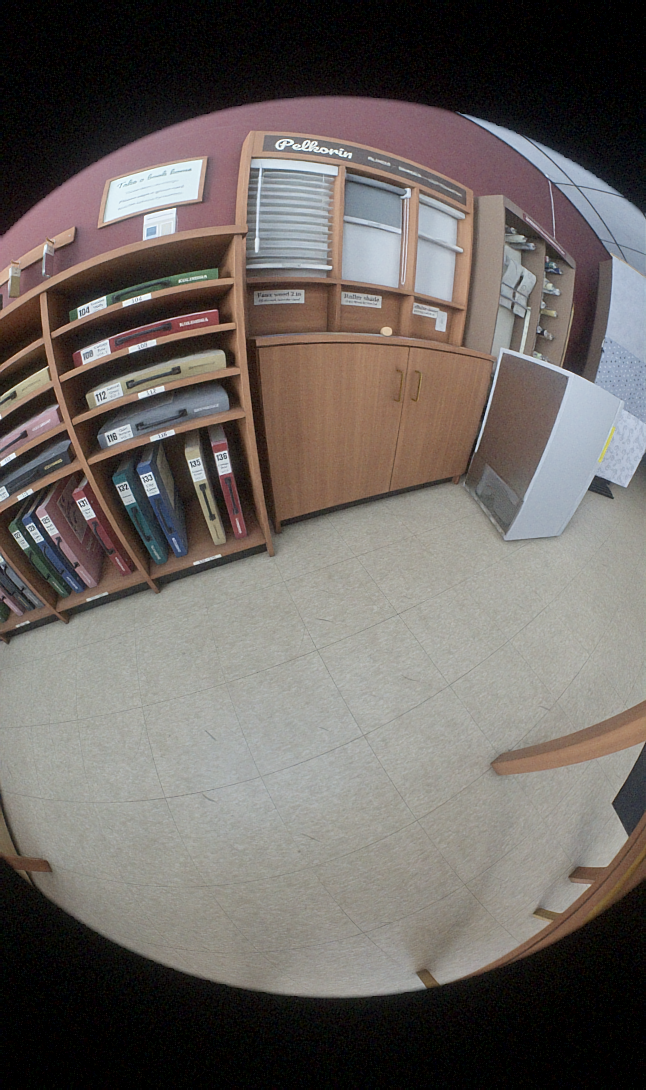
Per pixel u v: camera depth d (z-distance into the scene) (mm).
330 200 450
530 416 901
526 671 756
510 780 502
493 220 502
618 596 952
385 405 978
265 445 910
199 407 661
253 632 875
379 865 365
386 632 889
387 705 714
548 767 354
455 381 1019
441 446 1261
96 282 301
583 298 1142
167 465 963
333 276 730
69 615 822
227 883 287
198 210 363
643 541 1292
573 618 891
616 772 383
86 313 312
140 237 349
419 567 1095
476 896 223
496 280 770
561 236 610
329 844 418
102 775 440
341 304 868
